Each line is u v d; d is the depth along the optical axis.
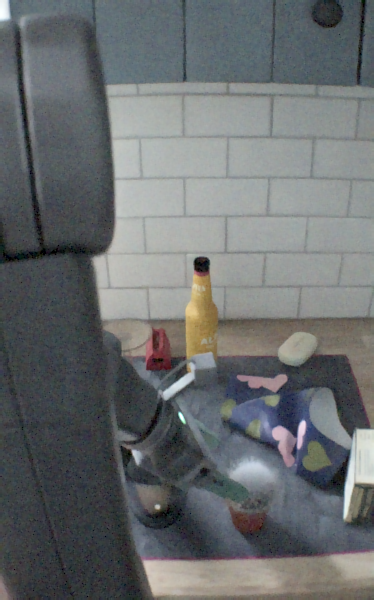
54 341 0.214
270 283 1.136
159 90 0.925
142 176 1.014
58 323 0.211
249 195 1.033
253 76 0.618
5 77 0.167
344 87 0.918
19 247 0.195
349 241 1.084
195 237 1.080
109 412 0.241
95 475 0.246
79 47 0.174
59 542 0.257
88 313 0.216
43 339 0.212
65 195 0.182
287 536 0.742
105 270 1.120
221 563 0.710
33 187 0.183
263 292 1.149
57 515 0.250
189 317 0.962
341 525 0.753
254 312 1.175
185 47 0.601
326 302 1.161
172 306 1.166
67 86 0.171
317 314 1.178
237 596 0.671
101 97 0.175
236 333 1.144
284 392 0.966
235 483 0.627
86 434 0.236
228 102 0.937
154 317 1.181
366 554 0.711
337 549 0.720
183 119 0.955
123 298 1.156
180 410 0.632
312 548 0.723
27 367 0.215
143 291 1.147
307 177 1.014
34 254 0.202
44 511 0.247
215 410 0.957
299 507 0.783
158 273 1.123
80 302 0.211
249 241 1.085
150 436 0.564
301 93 0.926
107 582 0.277
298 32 0.588
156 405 0.571
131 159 0.994
